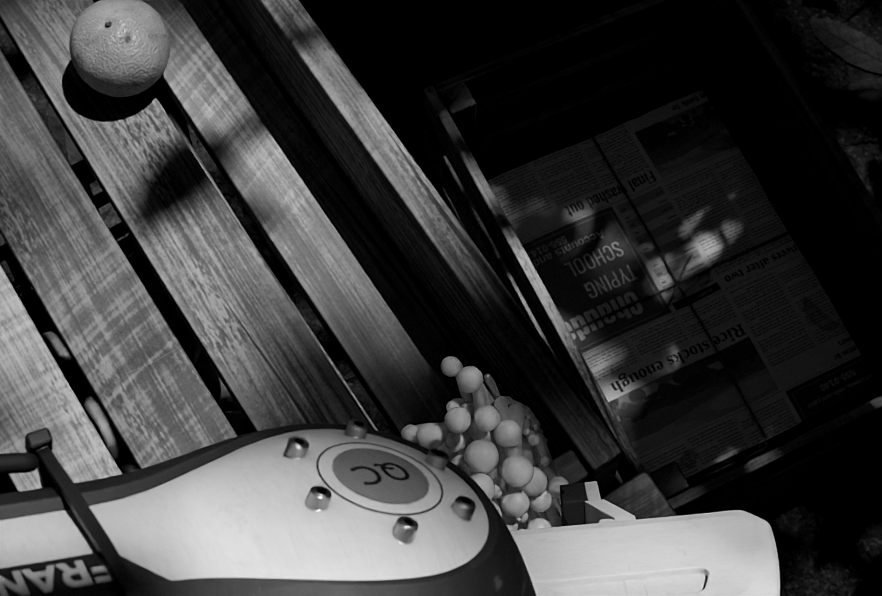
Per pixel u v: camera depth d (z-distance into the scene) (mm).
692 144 1926
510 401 781
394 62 2077
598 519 696
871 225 1750
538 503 701
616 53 1896
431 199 1031
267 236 1110
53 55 1158
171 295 1093
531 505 703
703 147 1925
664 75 1986
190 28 1166
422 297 1092
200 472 432
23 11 1172
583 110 1972
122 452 1496
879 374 1881
